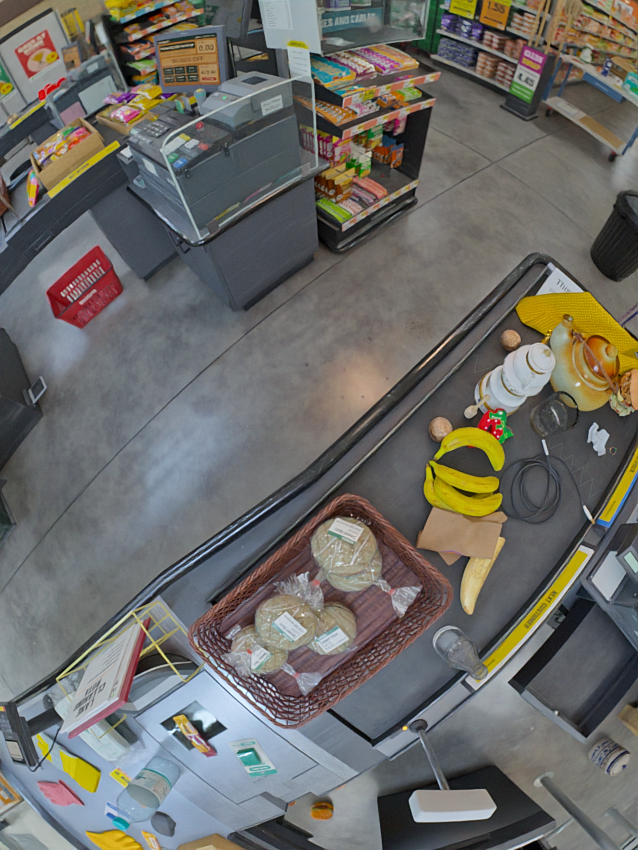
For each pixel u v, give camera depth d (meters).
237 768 0.537
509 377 0.611
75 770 0.475
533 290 0.826
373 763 0.543
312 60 0.956
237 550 0.682
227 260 1.364
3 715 0.368
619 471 0.687
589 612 0.687
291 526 0.669
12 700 0.520
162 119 0.923
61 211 1.066
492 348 0.783
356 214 1.682
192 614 0.646
